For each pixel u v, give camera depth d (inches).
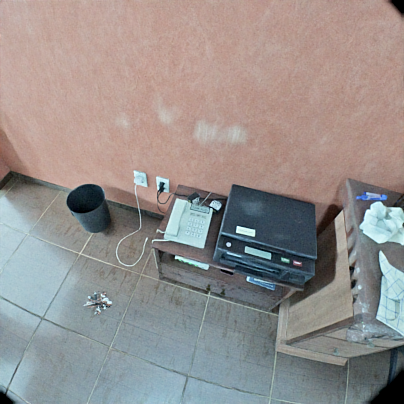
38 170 67.20
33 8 31.47
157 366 45.34
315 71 28.81
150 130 44.16
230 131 39.44
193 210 45.52
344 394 42.05
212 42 29.87
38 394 39.52
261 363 46.48
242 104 35.29
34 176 70.69
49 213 66.52
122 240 62.74
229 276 47.73
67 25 32.71
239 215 40.47
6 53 39.00
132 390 42.25
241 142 40.46
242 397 42.40
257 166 43.40
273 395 42.64
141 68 35.34
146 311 52.08
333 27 24.49
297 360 46.88
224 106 36.37
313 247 37.31
